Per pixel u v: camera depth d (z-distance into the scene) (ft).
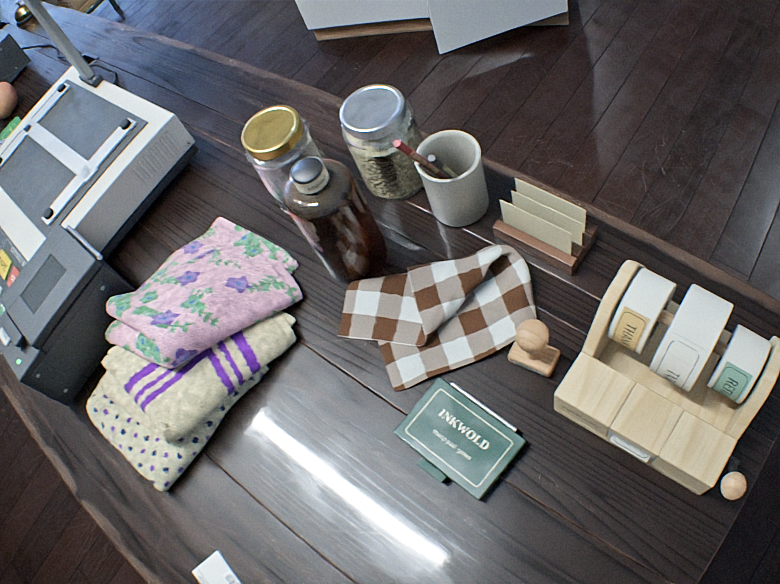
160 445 2.088
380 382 2.108
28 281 2.206
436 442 1.906
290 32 8.020
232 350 2.141
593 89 6.297
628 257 2.091
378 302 2.204
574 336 2.013
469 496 1.859
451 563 1.774
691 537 1.620
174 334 2.022
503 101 6.502
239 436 2.140
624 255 2.098
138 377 2.114
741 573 3.866
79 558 5.224
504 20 6.426
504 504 1.820
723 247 5.128
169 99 3.151
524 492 1.827
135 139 2.563
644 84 6.174
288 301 2.276
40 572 5.232
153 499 2.101
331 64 7.464
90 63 3.799
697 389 1.785
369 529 1.883
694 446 1.592
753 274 4.937
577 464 1.820
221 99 3.022
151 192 2.693
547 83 6.481
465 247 2.269
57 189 2.555
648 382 1.839
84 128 2.717
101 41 3.737
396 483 1.933
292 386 2.181
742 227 5.161
